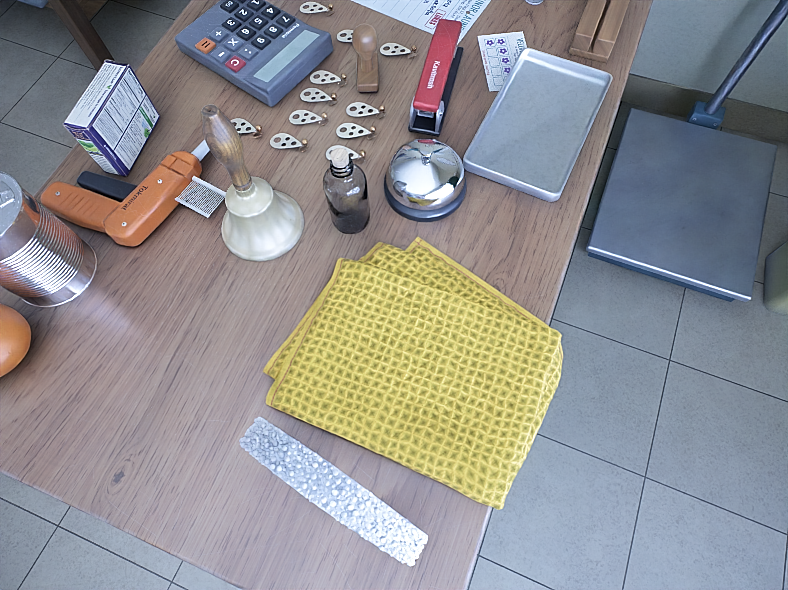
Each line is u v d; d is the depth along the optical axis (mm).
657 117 1555
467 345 461
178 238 536
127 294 512
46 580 1188
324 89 613
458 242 526
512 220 535
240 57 610
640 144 1517
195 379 476
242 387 472
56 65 1823
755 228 1397
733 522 1199
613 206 1436
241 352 485
